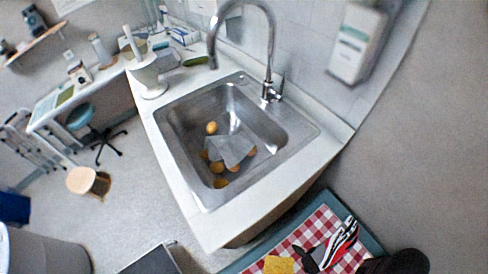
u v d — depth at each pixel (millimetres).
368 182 490
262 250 508
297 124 550
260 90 658
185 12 986
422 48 210
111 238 1109
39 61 906
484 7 76
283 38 494
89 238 1090
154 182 1406
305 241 513
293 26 437
